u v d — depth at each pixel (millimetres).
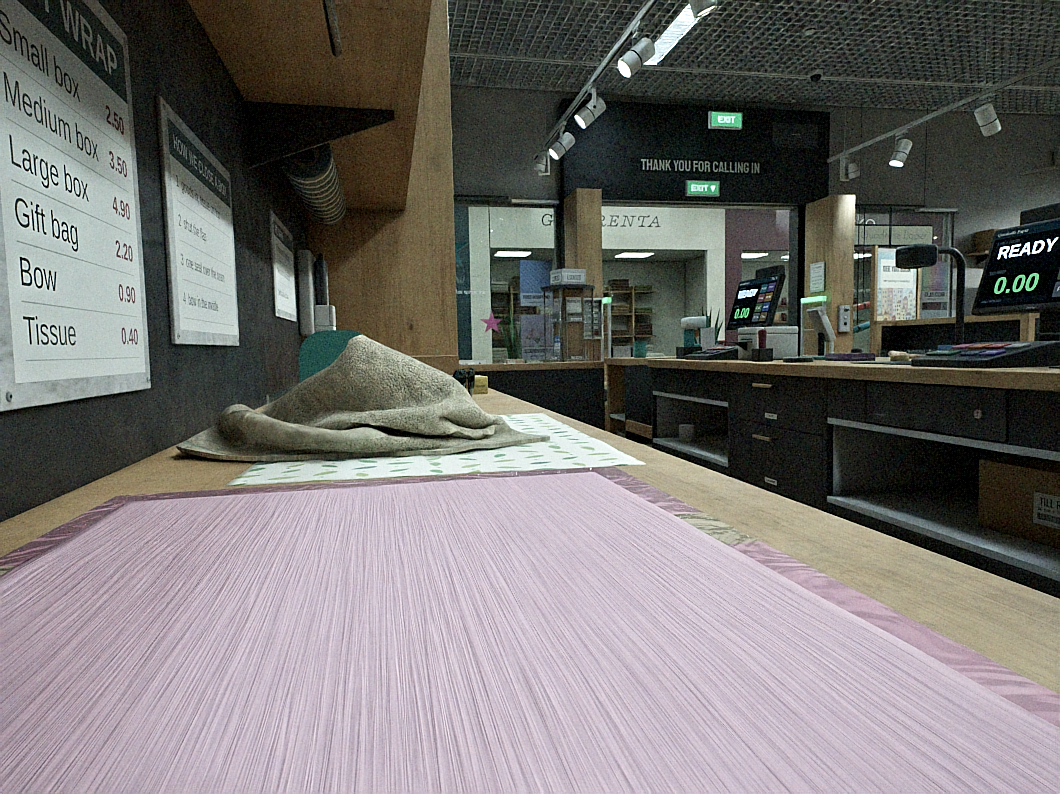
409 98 1116
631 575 215
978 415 1567
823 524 341
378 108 1159
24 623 189
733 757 120
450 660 159
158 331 655
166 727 134
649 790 112
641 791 112
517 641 168
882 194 7680
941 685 145
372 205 1925
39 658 167
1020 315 3651
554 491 341
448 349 2047
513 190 6824
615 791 112
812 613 183
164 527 288
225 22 858
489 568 223
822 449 2130
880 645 163
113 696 147
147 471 535
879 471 2151
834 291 6959
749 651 160
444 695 143
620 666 153
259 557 241
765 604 190
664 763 119
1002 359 1617
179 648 169
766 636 168
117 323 542
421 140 1996
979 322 3956
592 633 172
